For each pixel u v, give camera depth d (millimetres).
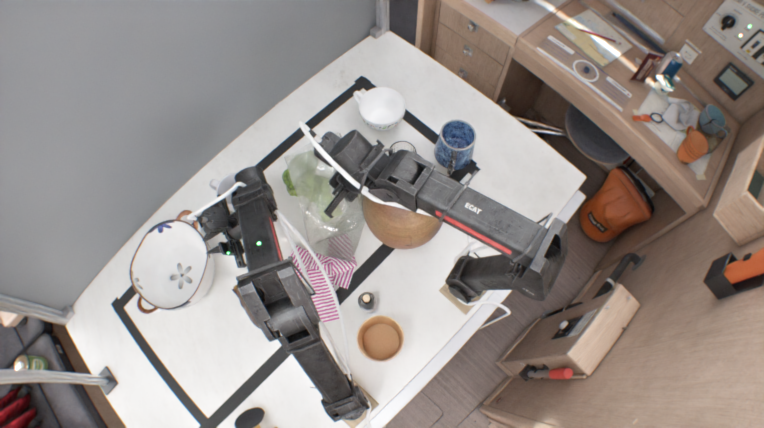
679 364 578
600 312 981
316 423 866
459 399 1606
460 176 1072
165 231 964
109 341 920
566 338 1086
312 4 960
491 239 571
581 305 1230
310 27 1023
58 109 588
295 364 914
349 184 739
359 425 865
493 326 1710
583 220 1816
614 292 999
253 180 815
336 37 1136
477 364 1656
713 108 1046
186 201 1058
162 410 864
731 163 988
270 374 905
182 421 857
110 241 958
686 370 541
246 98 1039
